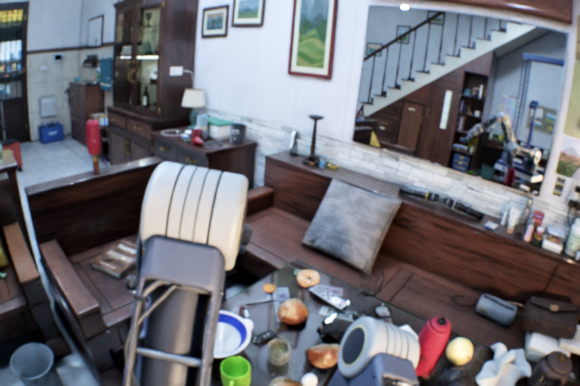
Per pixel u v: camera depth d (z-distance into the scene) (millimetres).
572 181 1336
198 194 306
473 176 1689
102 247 1665
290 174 2219
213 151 2340
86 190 1536
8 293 1168
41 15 4187
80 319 1051
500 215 1631
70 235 1516
